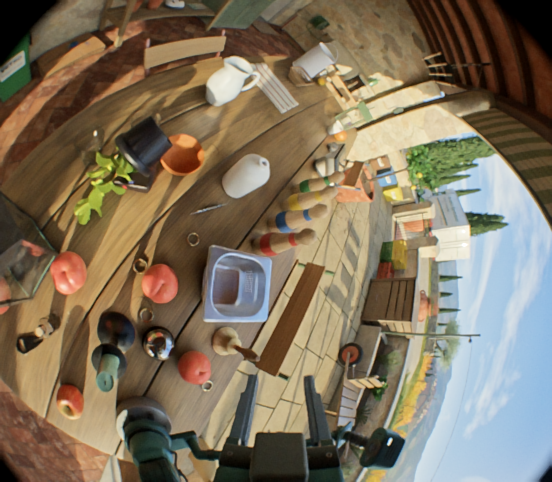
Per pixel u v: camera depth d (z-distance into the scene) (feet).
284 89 2.544
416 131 4.236
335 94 4.559
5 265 0.213
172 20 2.669
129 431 0.705
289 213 1.866
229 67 1.198
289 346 1.873
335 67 9.293
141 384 1.090
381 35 5.617
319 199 1.916
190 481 1.526
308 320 6.289
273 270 2.121
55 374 0.589
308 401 0.513
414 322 7.586
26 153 1.043
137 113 1.126
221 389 1.562
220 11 2.888
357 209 9.736
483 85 2.153
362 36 6.306
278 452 0.249
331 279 7.367
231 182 1.638
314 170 2.842
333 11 5.258
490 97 1.699
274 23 6.863
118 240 1.114
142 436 0.710
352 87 10.106
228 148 1.812
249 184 1.575
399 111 4.224
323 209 1.604
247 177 1.508
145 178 1.143
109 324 0.977
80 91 1.629
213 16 3.092
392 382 7.377
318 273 2.334
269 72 2.335
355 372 7.412
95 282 0.971
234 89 1.468
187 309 1.460
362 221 10.044
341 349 7.503
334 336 7.340
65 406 0.493
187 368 1.194
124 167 0.803
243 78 1.371
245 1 2.915
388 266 10.786
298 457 0.236
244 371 4.482
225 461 0.261
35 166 0.520
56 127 1.486
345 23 5.872
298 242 1.559
